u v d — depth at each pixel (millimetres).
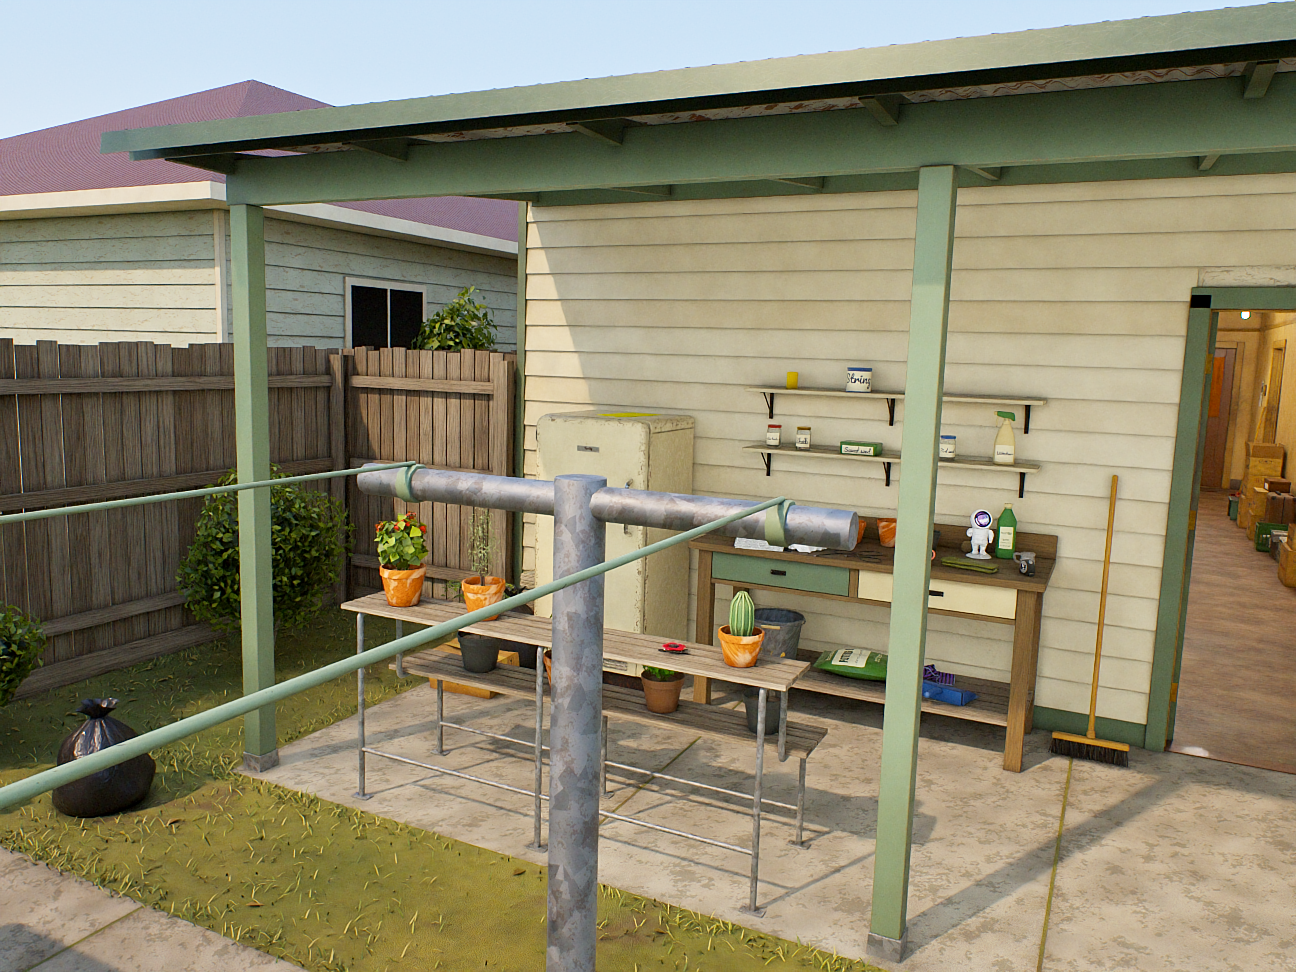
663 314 5444
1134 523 4499
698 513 815
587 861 910
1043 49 2099
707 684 4914
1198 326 4290
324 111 3003
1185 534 4401
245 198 3766
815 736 3427
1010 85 2810
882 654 4850
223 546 5149
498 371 5852
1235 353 14300
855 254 4937
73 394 4923
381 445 6477
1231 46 2040
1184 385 4339
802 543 785
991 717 4321
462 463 6197
